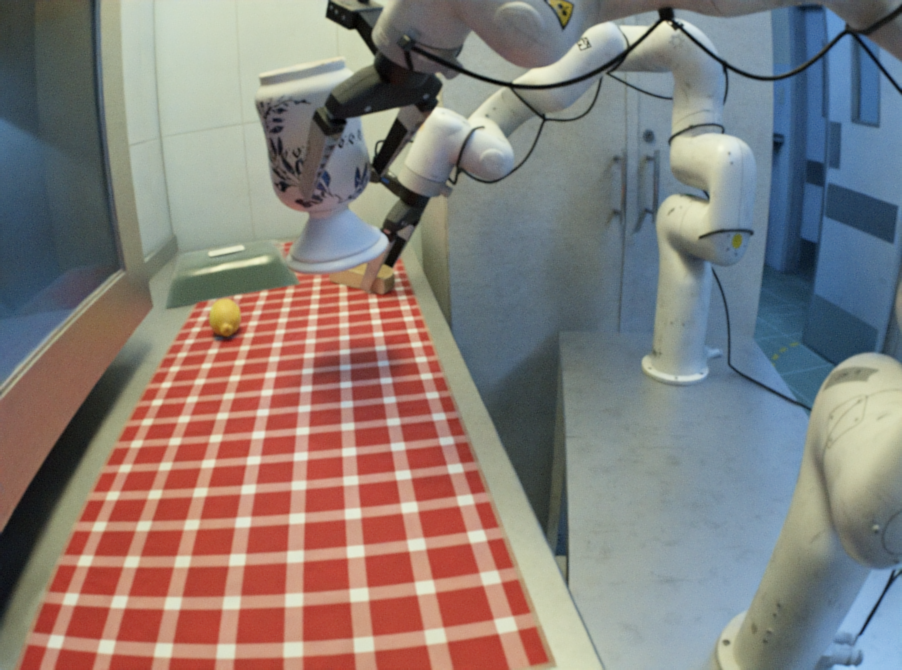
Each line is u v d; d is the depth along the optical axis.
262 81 0.571
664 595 0.547
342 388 0.706
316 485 0.531
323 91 0.561
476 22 0.395
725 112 1.102
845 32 0.349
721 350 1.002
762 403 0.884
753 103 1.101
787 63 3.422
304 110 0.565
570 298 1.210
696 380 0.960
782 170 3.784
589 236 1.164
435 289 1.363
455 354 0.783
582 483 0.741
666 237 0.914
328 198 0.620
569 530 0.659
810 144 3.521
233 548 0.448
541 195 1.116
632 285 1.218
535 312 1.209
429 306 0.952
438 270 1.282
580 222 1.150
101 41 0.617
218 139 1.356
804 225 3.769
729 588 0.539
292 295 1.032
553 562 0.428
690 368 0.966
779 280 3.816
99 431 0.618
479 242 1.134
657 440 0.817
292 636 0.365
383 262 0.987
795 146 3.575
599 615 0.534
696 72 0.771
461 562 0.434
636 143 1.099
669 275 0.924
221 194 1.411
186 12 1.210
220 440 0.603
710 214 0.799
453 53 0.461
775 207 3.953
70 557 0.418
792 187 3.695
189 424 0.633
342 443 0.596
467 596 0.400
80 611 0.362
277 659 0.344
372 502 0.507
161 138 1.326
